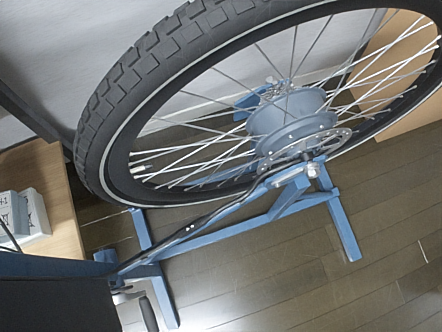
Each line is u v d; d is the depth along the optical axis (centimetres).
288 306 92.3
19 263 26.6
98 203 101.1
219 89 98.6
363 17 85.1
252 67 93.0
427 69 49.5
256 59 89.7
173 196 64.0
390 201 101.3
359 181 103.3
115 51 67.3
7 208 63.0
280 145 48.5
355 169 104.4
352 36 93.4
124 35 63.8
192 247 90.8
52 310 20.9
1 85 56.5
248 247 97.4
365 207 100.8
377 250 96.8
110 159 37.9
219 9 21.9
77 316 24.3
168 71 25.2
